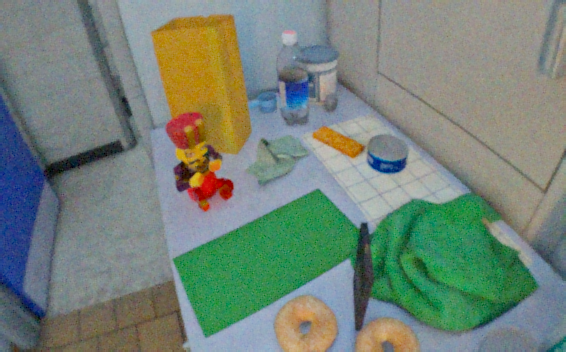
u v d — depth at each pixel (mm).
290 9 858
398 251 469
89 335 1299
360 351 371
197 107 690
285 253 521
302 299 430
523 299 399
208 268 509
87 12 1769
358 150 684
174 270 513
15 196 1439
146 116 869
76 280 1537
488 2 420
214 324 433
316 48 845
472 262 414
